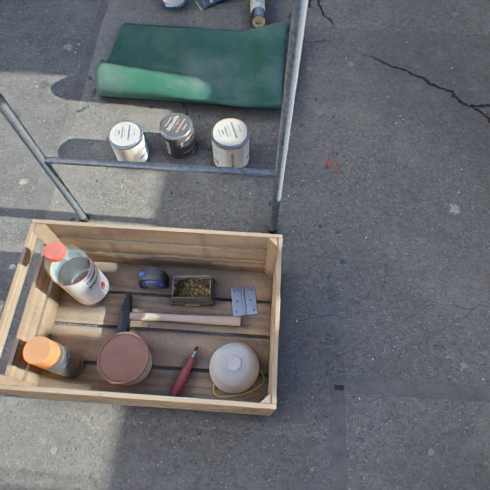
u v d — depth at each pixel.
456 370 1.021
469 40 1.502
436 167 1.271
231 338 1.045
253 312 1.071
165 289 1.098
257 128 1.333
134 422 0.971
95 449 0.947
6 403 0.987
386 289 1.108
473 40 1.502
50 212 1.203
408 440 0.956
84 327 1.055
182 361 1.021
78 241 1.017
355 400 0.992
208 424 0.969
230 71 1.402
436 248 1.158
